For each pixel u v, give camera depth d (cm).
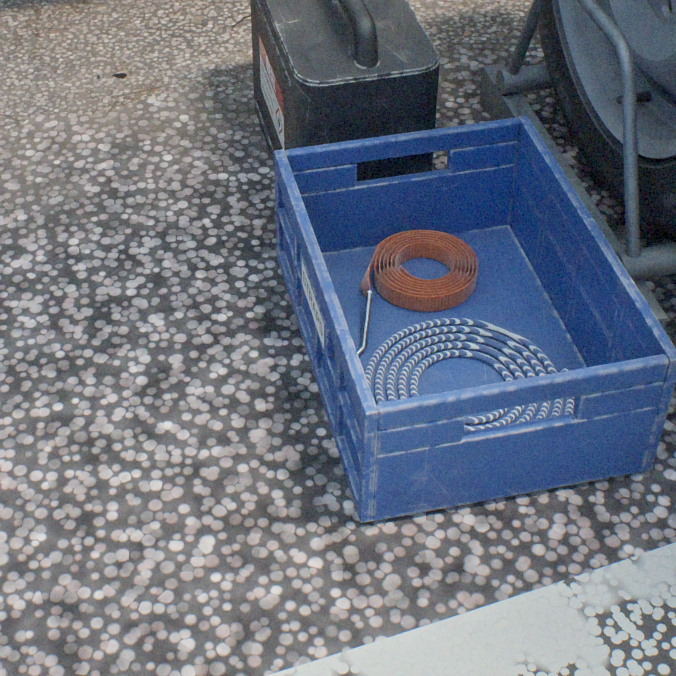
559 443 115.8
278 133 156.9
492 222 150.5
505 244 148.4
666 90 141.2
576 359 133.0
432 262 146.7
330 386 129.2
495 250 147.7
